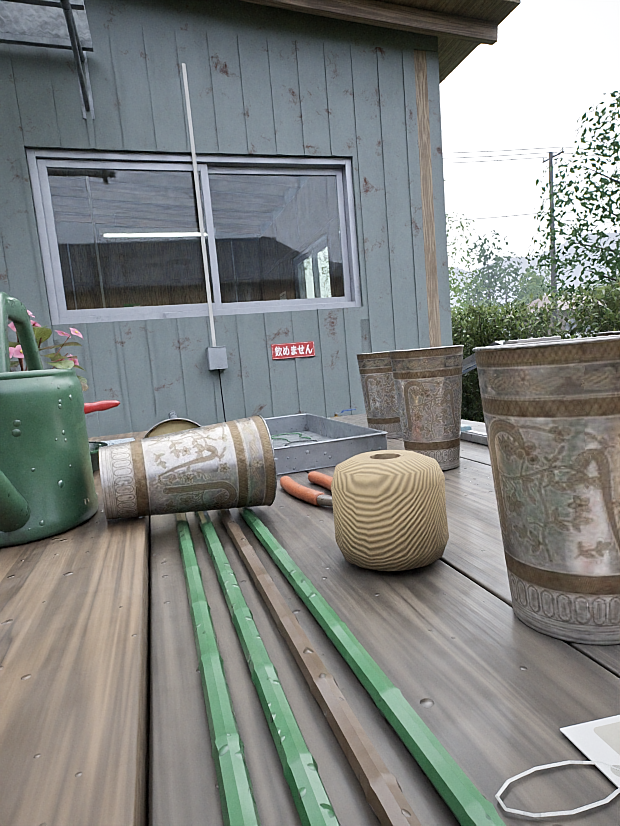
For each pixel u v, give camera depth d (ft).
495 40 9.604
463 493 1.764
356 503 1.150
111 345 8.605
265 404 9.393
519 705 0.734
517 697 0.750
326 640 0.933
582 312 12.343
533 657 0.838
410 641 0.908
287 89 9.117
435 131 9.940
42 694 0.744
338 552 1.336
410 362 2.044
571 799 0.586
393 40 9.586
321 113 9.311
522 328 13.208
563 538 0.841
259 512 1.746
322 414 9.709
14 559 1.309
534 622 0.910
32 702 0.728
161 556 1.420
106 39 8.292
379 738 0.693
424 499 1.135
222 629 1.004
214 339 9.025
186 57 8.630
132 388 8.742
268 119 9.061
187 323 8.916
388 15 9.010
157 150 8.578
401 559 1.135
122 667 0.789
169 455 1.516
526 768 0.629
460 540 1.348
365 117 9.540
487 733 0.687
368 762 0.608
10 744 0.651
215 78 8.754
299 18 9.093
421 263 10.054
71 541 1.407
